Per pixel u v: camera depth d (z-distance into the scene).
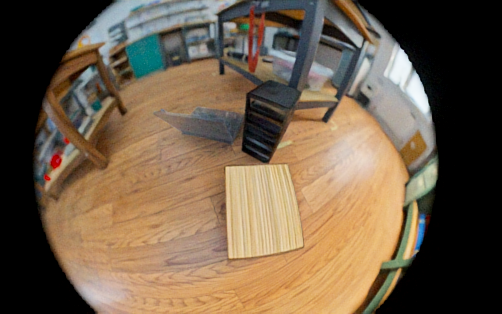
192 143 0.630
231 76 1.191
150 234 0.378
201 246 0.377
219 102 0.849
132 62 1.134
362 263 0.244
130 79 1.530
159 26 1.020
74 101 0.846
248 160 0.577
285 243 0.270
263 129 0.429
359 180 0.514
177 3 0.679
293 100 0.339
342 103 1.102
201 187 0.503
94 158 0.420
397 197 0.391
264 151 0.525
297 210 0.318
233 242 0.276
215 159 0.578
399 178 0.492
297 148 0.625
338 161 0.587
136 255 0.313
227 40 1.910
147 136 0.670
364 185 0.493
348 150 0.642
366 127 0.876
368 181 0.506
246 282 0.303
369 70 0.777
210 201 0.473
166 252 0.348
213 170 0.547
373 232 0.322
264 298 0.258
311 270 0.304
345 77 0.432
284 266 0.331
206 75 1.235
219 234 0.405
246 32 1.794
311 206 0.456
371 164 0.583
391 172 0.538
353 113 1.002
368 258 0.246
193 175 0.532
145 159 0.574
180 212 0.442
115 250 0.294
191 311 0.209
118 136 0.692
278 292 0.269
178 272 0.309
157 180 0.512
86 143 0.346
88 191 0.425
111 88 0.579
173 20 1.036
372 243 0.287
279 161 0.577
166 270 0.305
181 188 0.497
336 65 1.435
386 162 0.604
